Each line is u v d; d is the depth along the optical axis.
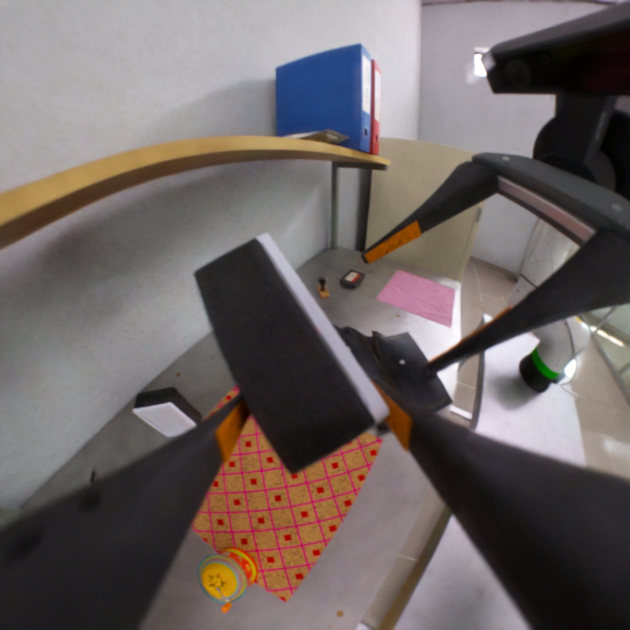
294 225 0.798
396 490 0.265
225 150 0.180
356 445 0.340
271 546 0.182
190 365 0.483
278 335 0.074
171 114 0.238
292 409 0.063
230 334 0.073
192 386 0.433
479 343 0.063
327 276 0.842
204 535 0.175
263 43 0.256
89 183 0.076
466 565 0.121
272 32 0.242
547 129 0.052
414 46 1.048
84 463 0.191
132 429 0.308
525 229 2.168
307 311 0.078
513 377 0.444
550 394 0.360
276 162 0.577
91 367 0.271
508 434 0.316
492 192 0.101
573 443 0.215
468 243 0.978
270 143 0.227
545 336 0.356
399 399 0.065
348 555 0.173
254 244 0.091
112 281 0.294
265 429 0.060
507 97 1.129
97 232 0.230
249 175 0.516
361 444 0.341
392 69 0.899
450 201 0.106
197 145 0.149
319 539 0.198
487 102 1.370
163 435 0.320
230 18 0.148
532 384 0.394
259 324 0.075
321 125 0.406
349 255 1.010
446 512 0.235
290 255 0.850
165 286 0.426
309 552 0.177
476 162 0.107
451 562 0.135
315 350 0.072
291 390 0.066
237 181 0.492
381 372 0.444
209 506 0.223
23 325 0.118
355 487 0.275
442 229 1.029
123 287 0.323
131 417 0.332
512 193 0.088
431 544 0.187
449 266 1.125
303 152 0.325
